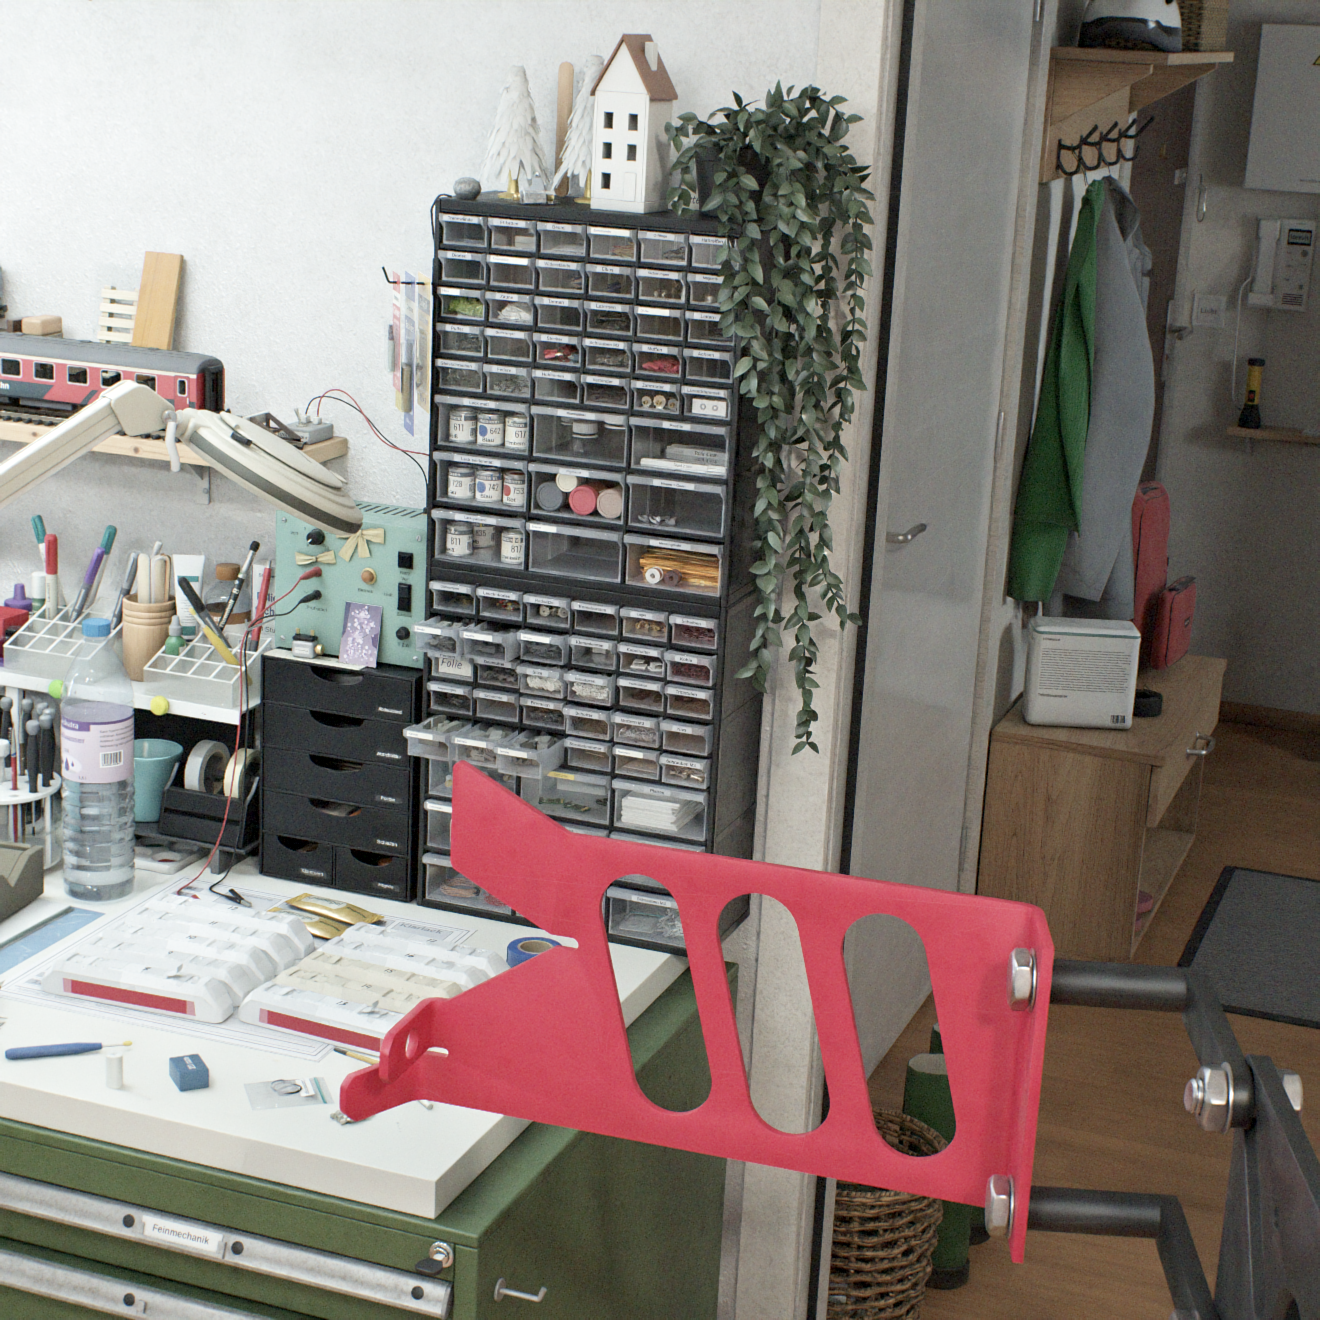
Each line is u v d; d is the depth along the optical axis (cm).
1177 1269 159.5
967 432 425.9
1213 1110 145.8
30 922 280.9
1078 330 456.1
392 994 256.0
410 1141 232.2
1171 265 608.3
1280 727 649.0
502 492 278.1
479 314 271.8
